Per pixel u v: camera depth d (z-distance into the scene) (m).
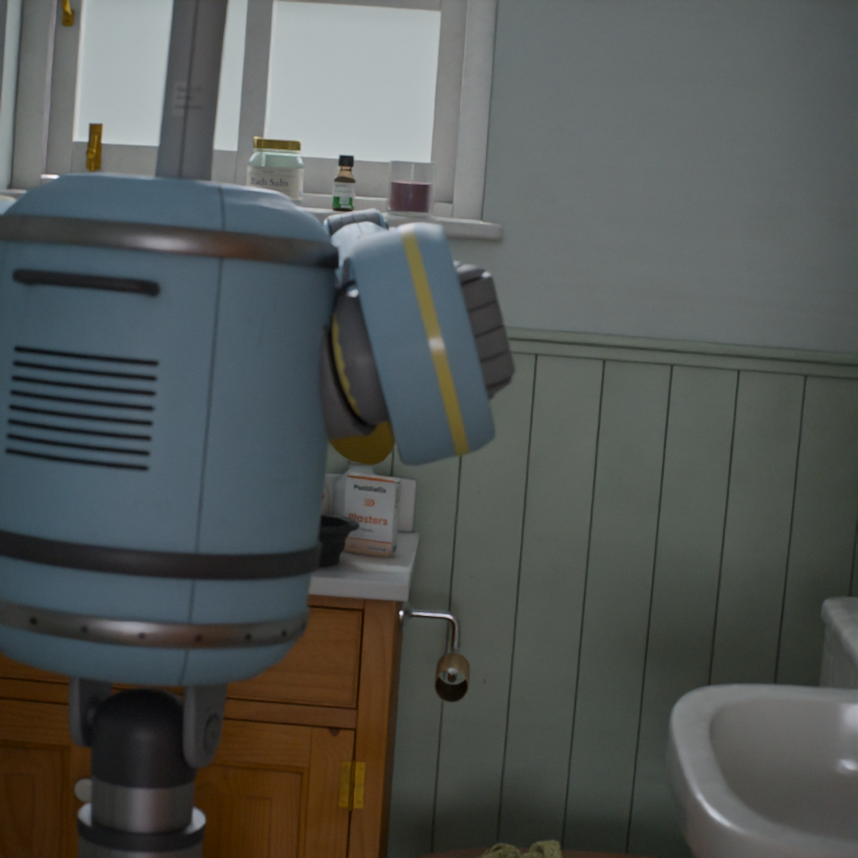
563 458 3.010
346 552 2.829
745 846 1.672
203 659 1.794
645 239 2.981
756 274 2.982
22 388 1.776
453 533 3.028
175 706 1.943
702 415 2.997
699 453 3.004
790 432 2.995
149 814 1.925
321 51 3.120
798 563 3.019
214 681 1.830
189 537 1.764
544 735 3.063
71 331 1.754
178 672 1.793
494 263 2.991
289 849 2.733
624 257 2.985
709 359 2.979
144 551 1.753
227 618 1.795
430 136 3.131
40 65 3.064
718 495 3.010
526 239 2.986
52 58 3.091
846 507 3.006
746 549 3.019
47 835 2.741
